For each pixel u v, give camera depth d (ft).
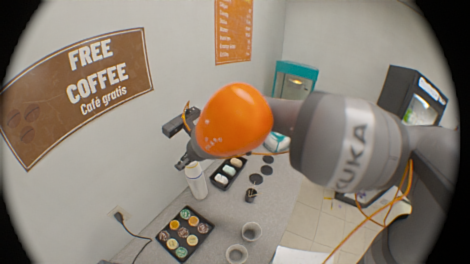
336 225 3.778
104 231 1.039
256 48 2.823
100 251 0.933
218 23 1.547
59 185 0.538
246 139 0.602
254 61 2.995
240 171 2.730
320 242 3.396
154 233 1.685
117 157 1.136
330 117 0.368
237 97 0.563
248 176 2.741
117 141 1.094
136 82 1.058
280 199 2.278
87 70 0.594
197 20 1.262
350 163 0.316
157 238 1.585
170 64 1.306
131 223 1.474
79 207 0.740
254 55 2.877
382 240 0.275
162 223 1.856
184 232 1.660
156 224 1.822
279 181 2.612
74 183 0.699
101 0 0.343
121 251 1.267
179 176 2.211
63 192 0.575
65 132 0.571
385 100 2.520
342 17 2.422
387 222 2.804
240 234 1.794
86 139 0.780
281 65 3.392
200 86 1.875
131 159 1.307
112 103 0.922
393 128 0.231
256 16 2.226
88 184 0.851
